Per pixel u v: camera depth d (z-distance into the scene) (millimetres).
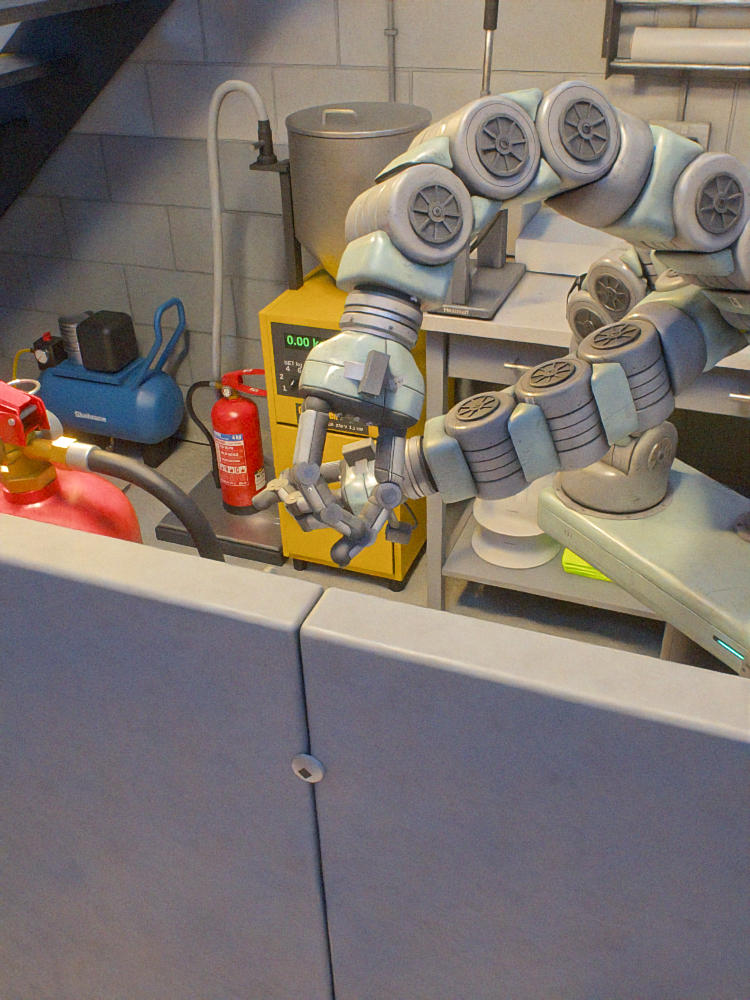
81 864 276
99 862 271
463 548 2529
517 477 908
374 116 2214
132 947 292
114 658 218
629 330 911
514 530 2404
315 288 2476
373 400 690
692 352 919
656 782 176
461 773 195
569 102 719
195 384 2816
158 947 286
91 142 2995
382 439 712
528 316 2017
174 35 2712
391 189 673
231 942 267
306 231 2303
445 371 2174
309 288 2478
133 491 3190
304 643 192
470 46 2436
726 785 170
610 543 1405
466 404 920
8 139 3085
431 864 214
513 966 223
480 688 180
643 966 205
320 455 692
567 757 181
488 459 895
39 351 3212
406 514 2572
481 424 880
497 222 2129
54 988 332
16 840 284
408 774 201
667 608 1335
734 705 169
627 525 1425
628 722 171
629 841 187
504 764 188
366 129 2130
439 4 2411
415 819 208
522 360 2076
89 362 3123
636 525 1424
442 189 682
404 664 184
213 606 198
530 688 176
